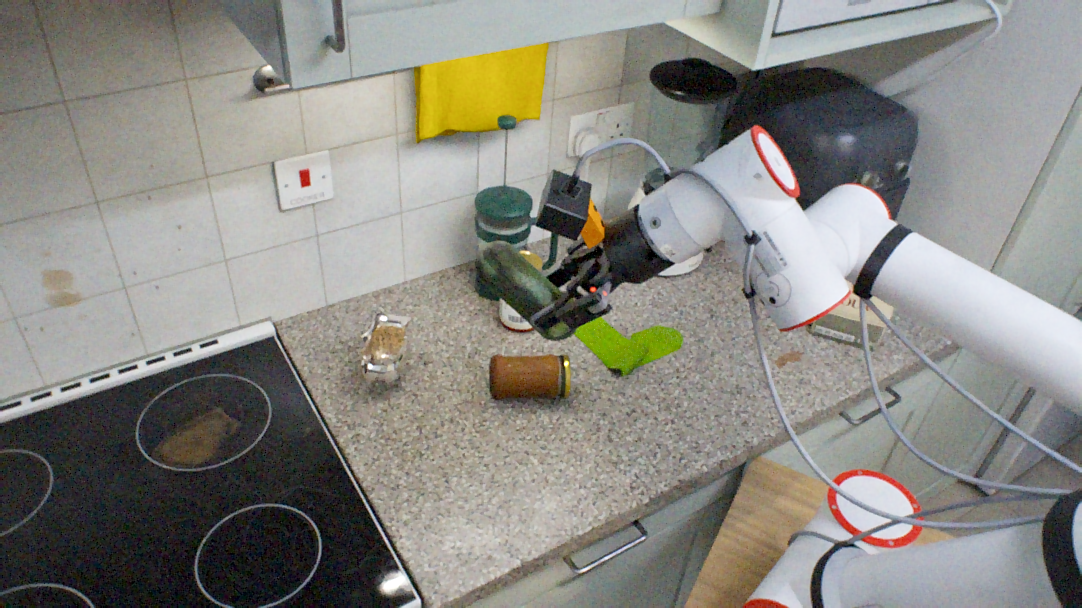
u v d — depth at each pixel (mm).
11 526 1033
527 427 1223
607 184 1625
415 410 1237
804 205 1455
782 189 747
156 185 1129
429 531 1070
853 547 913
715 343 1399
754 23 1046
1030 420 2078
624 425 1238
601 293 840
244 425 1193
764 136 780
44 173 1038
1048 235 1536
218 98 1107
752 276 785
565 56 1386
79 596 965
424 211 1415
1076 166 1417
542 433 1216
